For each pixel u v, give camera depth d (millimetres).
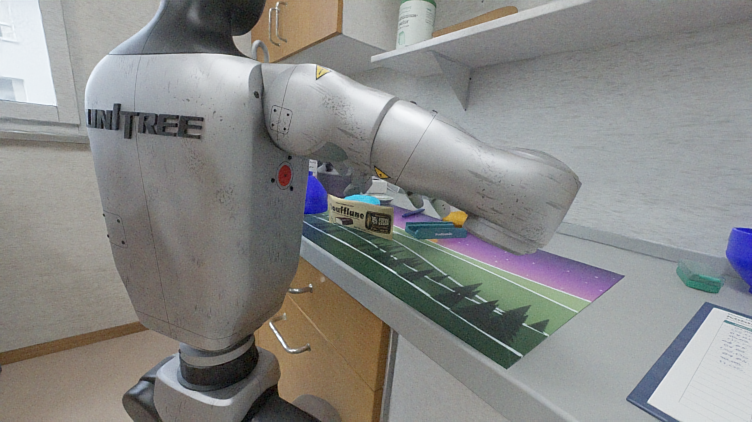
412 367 350
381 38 997
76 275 1352
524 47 698
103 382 1232
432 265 431
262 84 251
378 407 434
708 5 462
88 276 1380
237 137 236
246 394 352
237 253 263
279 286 335
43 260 1273
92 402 1139
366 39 964
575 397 210
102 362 1335
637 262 546
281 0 1188
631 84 616
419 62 888
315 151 238
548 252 550
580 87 687
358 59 1154
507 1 800
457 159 196
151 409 402
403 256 457
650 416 200
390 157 213
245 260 270
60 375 1246
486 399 242
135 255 299
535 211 188
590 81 671
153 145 248
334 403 521
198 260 268
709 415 201
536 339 273
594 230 667
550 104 740
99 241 1372
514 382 222
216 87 228
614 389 222
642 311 352
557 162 195
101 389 1199
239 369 363
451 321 289
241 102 233
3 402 1106
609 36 600
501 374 230
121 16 1234
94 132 275
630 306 363
